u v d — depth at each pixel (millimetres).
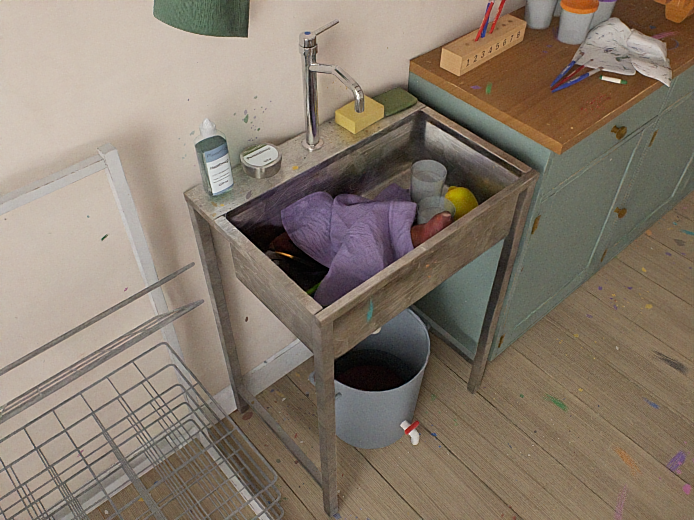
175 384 1548
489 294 1780
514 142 1434
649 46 1544
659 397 1952
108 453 1518
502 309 1768
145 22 1058
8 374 1279
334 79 1434
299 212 1414
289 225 1404
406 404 1696
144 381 1457
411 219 1362
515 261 1628
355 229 1329
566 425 1887
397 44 1511
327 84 1428
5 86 965
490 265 1714
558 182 1496
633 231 2221
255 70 1269
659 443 1848
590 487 1758
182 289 1485
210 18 1053
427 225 1304
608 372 2013
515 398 1948
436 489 1754
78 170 1055
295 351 1963
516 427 1882
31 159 1058
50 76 1002
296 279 1370
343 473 1784
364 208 1415
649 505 1724
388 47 1496
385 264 1298
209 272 1453
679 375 2006
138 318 1440
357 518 1699
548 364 2033
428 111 1504
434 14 1541
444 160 1538
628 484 1764
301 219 1405
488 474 1783
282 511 1338
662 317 2163
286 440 1695
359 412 1668
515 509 1716
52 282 1225
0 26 914
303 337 1233
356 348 1919
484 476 1779
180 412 1759
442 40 1618
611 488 1756
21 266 1159
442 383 1984
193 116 1230
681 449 1835
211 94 1230
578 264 2012
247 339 1780
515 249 1509
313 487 1757
